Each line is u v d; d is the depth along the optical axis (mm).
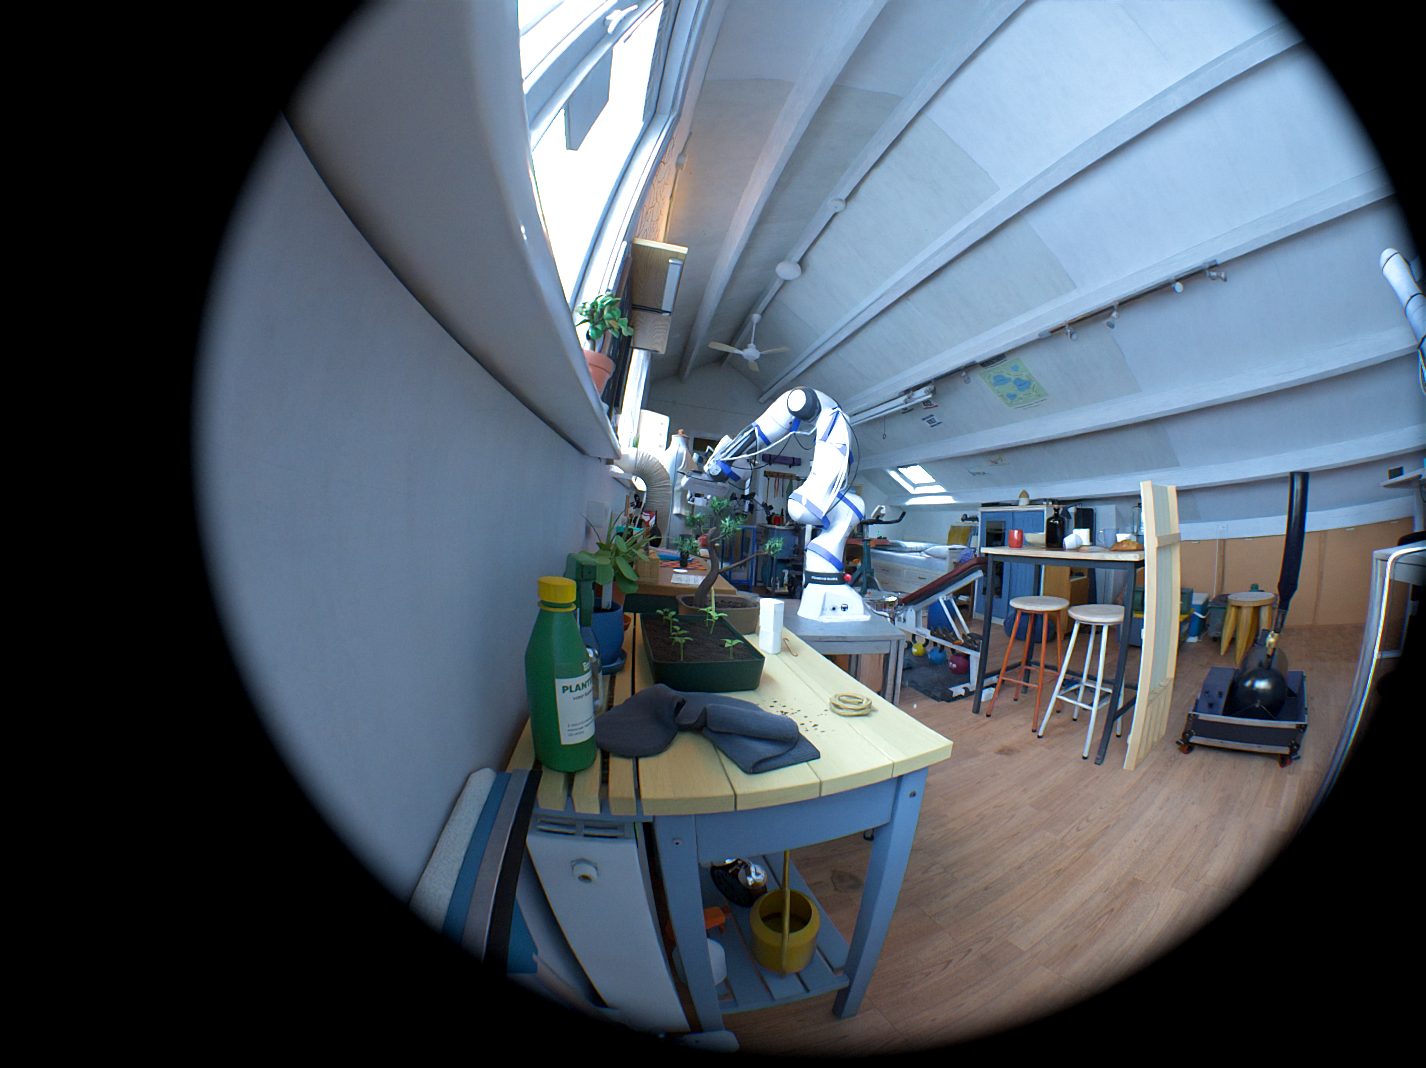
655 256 965
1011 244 2101
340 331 74
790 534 4882
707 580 733
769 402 5966
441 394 168
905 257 2661
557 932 137
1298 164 587
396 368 119
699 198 1994
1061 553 1465
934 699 1906
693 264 2734
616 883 175
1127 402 2408
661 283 1102
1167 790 671
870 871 303
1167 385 2074
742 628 704
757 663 464
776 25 1002
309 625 51
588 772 222
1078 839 623
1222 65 529
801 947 253
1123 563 1214
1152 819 568
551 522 493
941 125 1718
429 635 147
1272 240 884
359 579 90
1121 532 3346
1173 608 1214
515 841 103
